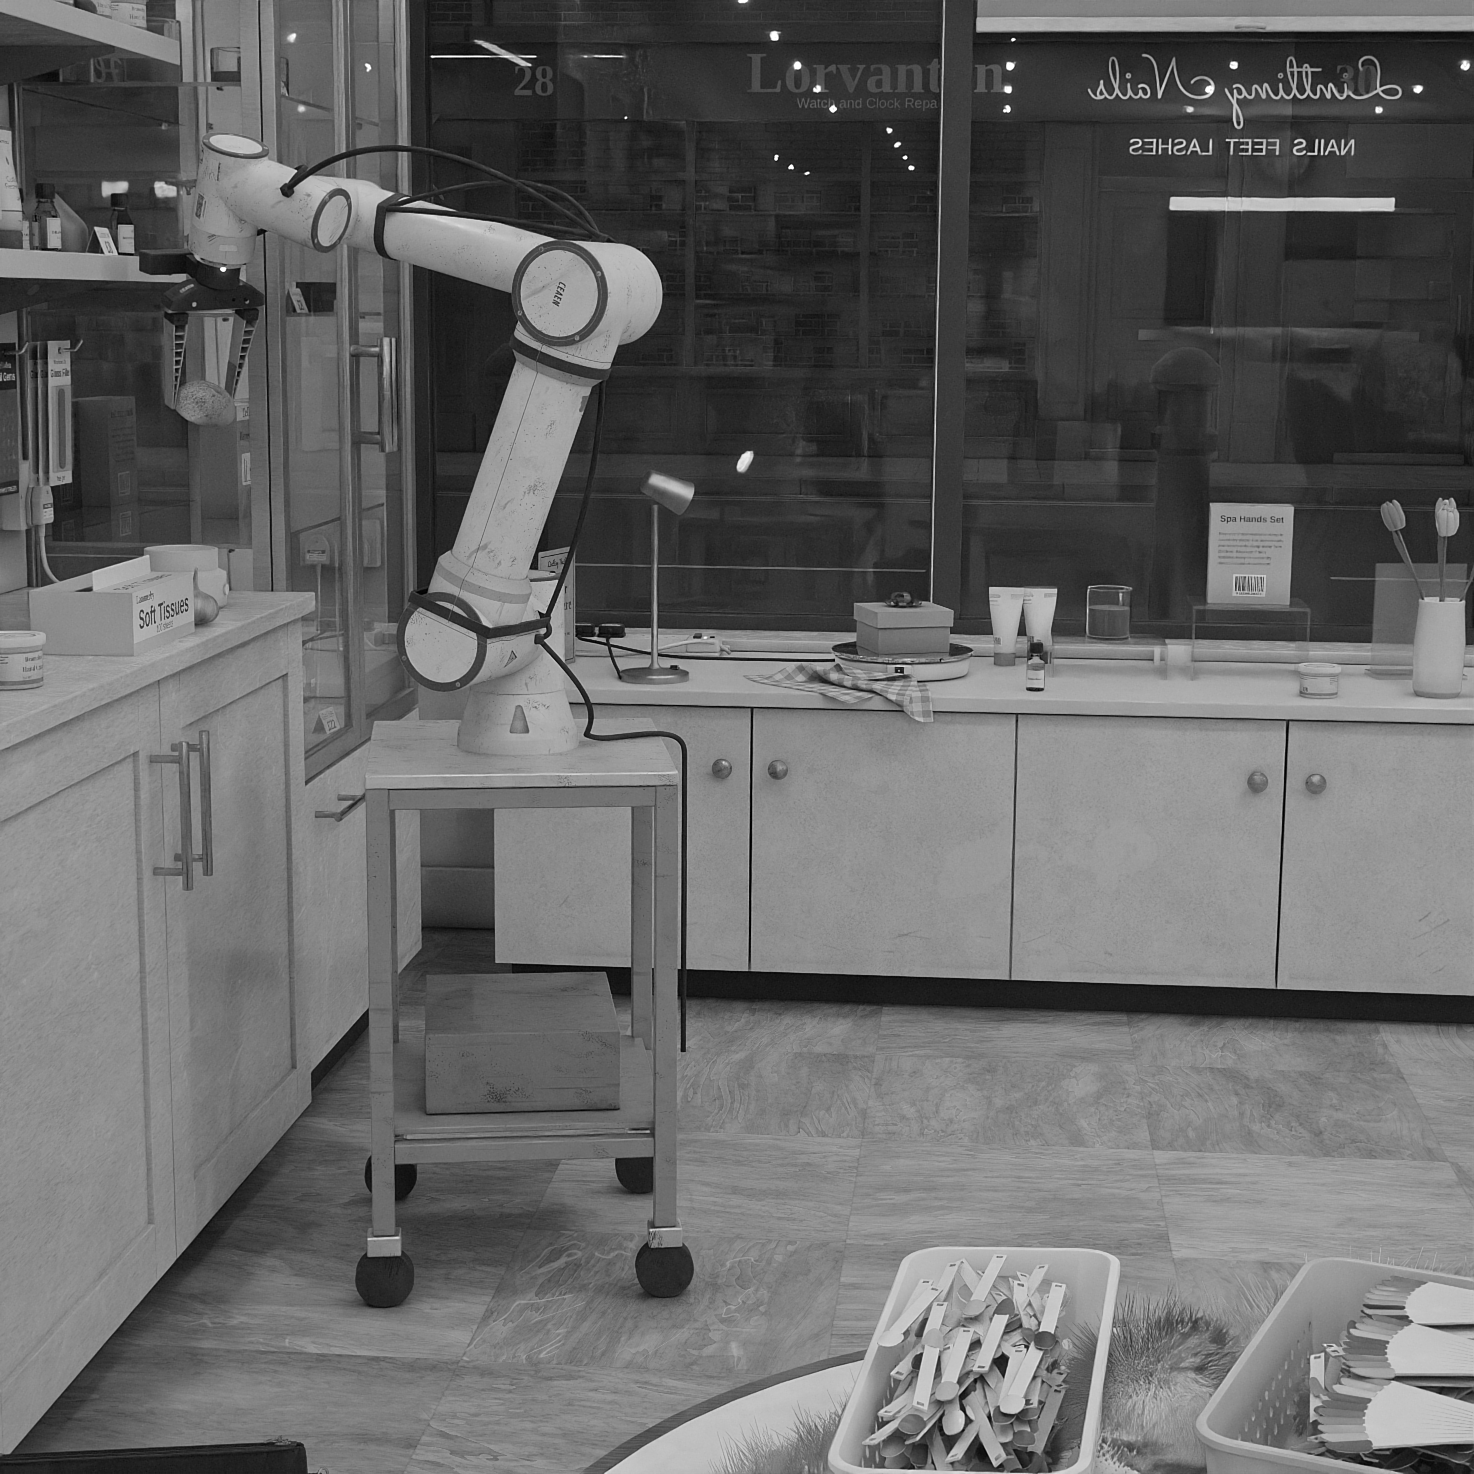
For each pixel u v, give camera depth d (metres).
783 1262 3.208
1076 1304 1.590
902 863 4.297
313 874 3.632
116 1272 2.763
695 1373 2.873
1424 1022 4.314
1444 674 4.233
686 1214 3.375
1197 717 4.216
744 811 4.309
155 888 2.861
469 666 2.935
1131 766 4.231
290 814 3.420
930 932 4.313
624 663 4.581
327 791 3.698
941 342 4.765
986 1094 3.900
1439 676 4.235
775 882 4.325
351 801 3.841
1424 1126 3.764
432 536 4.939
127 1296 2.801
